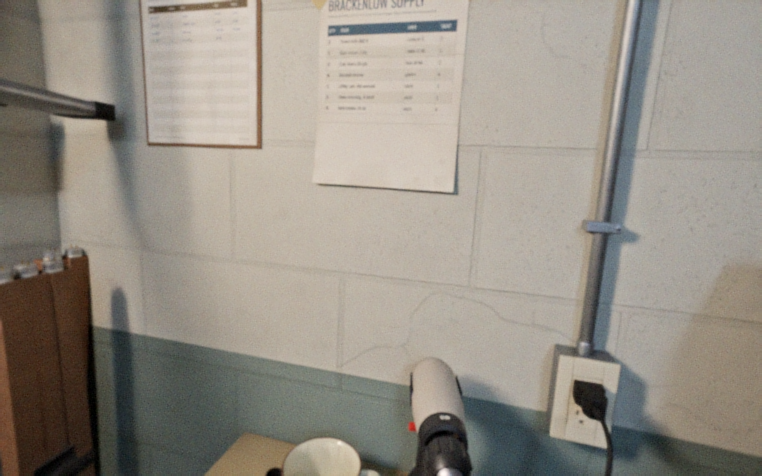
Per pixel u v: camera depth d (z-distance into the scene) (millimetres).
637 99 465
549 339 532
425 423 389
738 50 434
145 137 670
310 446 567
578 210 500
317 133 581
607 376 476
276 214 621
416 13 519
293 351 649
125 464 796
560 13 474
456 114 523
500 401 564
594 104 478
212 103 618
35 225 713
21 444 595
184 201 666
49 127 721
